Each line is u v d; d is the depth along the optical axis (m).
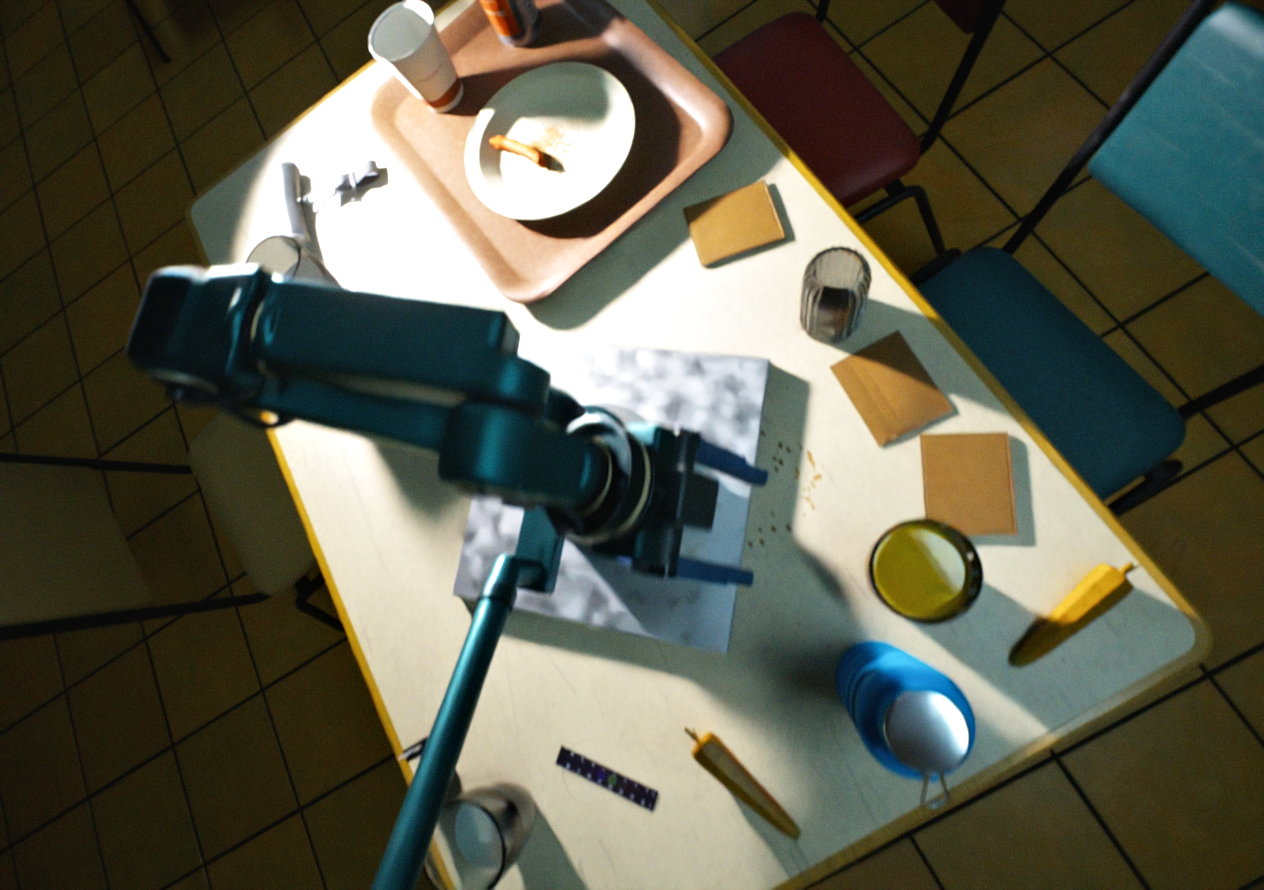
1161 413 0.838
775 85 1.097
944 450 0.611
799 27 1.109
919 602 0.519
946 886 1.147
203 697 1.633
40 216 2.253
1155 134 0.689
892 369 0.639
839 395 0.652
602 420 0.346
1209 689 1.112
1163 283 1.276
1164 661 0.533
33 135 2.373
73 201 2.220
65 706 1.741
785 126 1.075
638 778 0.620
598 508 0.380
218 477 1.213
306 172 0.916
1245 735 1.085
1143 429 0.839
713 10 1.702
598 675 0.651
